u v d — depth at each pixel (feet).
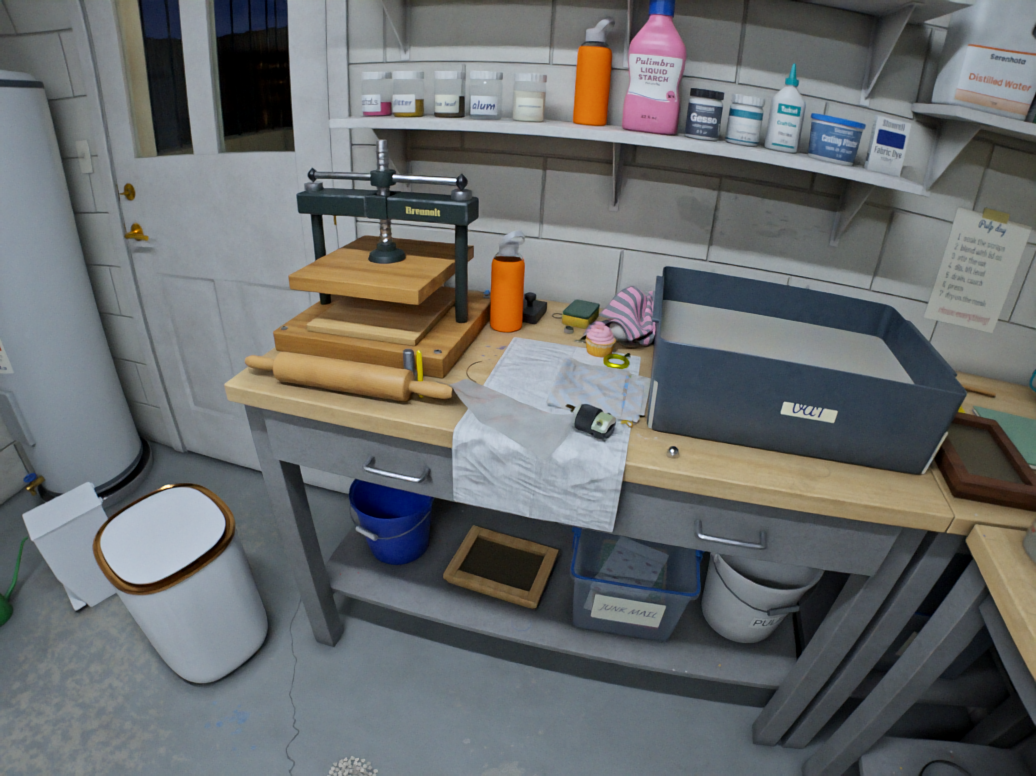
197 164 4.674
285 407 3.106
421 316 3.655
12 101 3.816
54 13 4.141
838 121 2.895
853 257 3.765
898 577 2.791
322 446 3.244
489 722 4.156
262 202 4.728
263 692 4.161
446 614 4.345
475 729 4.093
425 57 3.785
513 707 4.289
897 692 2.791
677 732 4.107
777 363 2.571
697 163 3.742
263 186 4.643
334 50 3.845
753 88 3.381
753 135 3.183
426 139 4.115
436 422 2.936
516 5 3.460
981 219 3.324
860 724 3.098
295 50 3.942
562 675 4.580
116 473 5.897
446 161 4.171
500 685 4.466
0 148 3.824
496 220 4.326
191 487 4.319
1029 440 2.977
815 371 2.540
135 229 5.196
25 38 4.343
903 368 3.159
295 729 3.915
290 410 3.108
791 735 3.824
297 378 3.098
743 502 2.716
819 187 3.592
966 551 2.656
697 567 3.987
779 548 2.809
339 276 3.287
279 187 4.613
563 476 2.813
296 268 5.001
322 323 3.496
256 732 3.832
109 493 6.007
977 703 3.480
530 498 2.935
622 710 4.292
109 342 6.251
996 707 3.453
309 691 4.237
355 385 3.032
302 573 4.134
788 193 3.676
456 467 2.959
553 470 2.810
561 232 4.252
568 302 4.534
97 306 5.989
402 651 4.692
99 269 5.670
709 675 3.918
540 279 4.492
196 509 4.062
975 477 2.478
